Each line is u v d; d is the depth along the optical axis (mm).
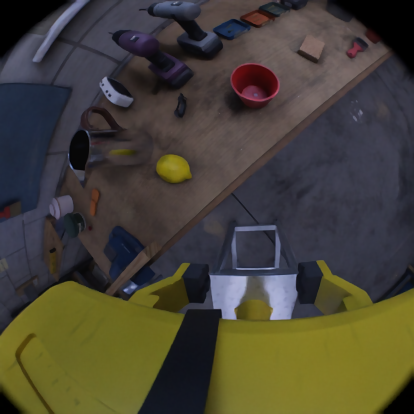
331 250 1184
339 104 757
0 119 120
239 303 700
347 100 704
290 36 200
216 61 313
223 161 419
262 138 369
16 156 279
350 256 1130
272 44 239
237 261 1454
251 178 1224
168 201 503
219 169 429
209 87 353
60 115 355
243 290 671
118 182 535
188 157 441
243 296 681
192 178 458
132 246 587
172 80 332
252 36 241
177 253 1645
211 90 356
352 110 723
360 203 970
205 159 431
